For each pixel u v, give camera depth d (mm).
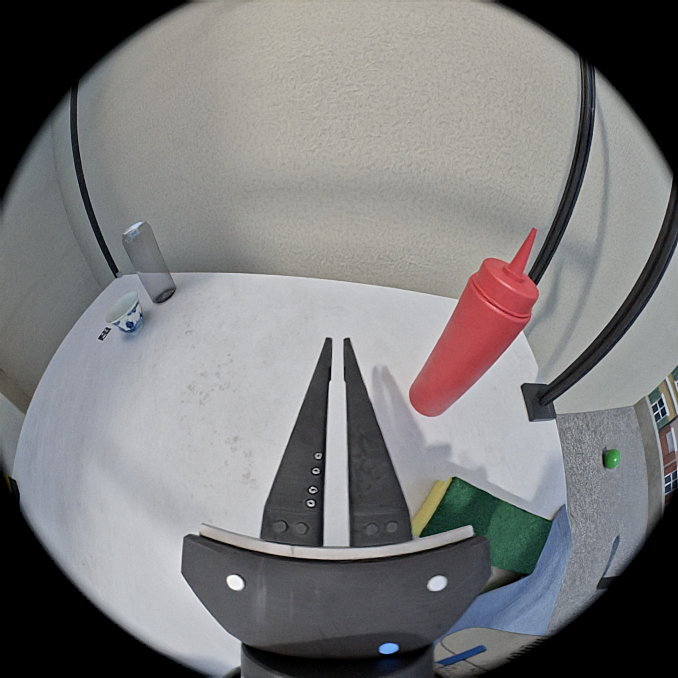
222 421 202
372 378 250
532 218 279
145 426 177
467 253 388
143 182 314
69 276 463
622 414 697
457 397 176
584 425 773
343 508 152
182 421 193
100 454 128
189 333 286
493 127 182
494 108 151
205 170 318
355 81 178
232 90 180
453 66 113
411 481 169
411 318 322
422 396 200
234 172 327
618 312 87
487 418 210
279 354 268
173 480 145
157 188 337
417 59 121
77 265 506
